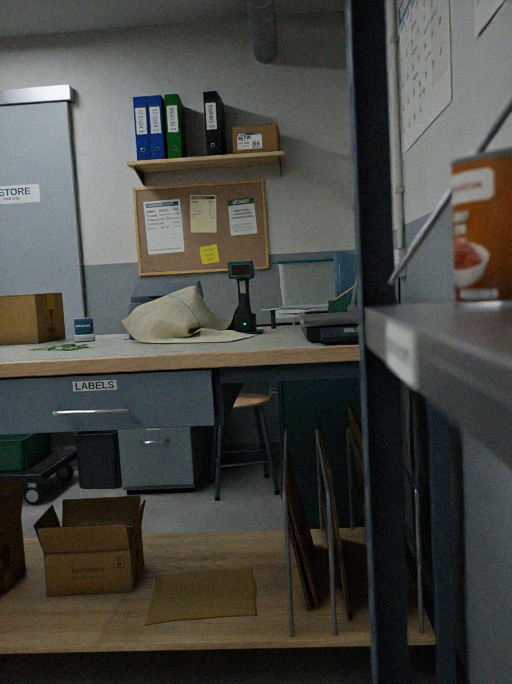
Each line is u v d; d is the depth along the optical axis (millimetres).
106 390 1483
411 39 1807
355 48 602
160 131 3491
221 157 3477
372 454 637
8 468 3339
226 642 1547
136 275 3836
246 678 1767
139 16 3563
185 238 3786
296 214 3750
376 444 636
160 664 1855
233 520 2950
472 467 1404
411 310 508
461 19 1318
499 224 462
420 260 1853
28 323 1991
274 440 3883
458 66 1357
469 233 478
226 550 2077
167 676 1796
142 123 3493
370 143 609
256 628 1600
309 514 2394
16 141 3745
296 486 2013
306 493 2387
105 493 3445
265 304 3809
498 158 458
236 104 3711
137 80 3729
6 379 1494
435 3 1513
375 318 517
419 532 1511
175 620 1657
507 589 1202
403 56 1937
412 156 1893
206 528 2871
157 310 1845
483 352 229
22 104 3738
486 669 1373
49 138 3733
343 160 3707
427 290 1778
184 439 3318
